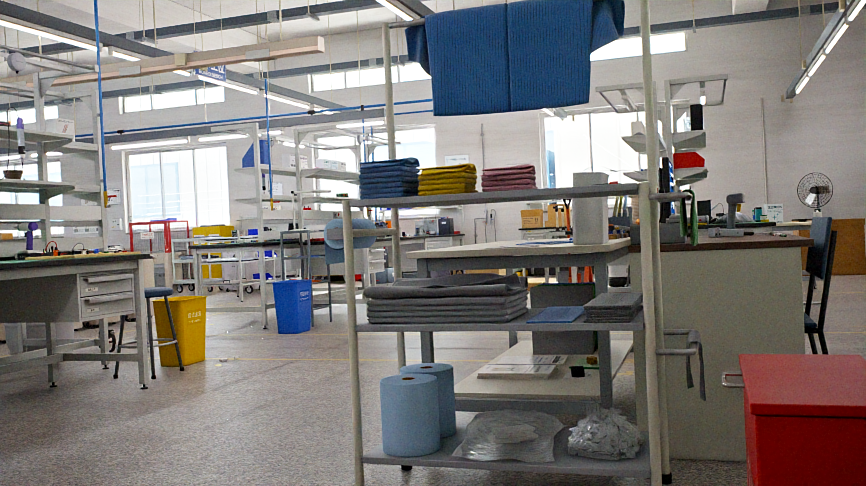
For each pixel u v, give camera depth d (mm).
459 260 2992
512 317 2395
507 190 2327
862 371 1303
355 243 2626
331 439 3319
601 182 2845
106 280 4390
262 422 3683
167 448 3298
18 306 4363
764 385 1231
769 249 2712
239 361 5554
